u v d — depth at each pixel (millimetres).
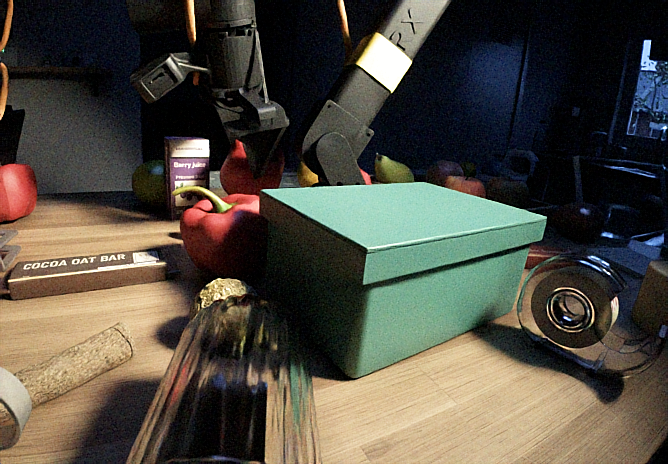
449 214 257
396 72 360
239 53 340
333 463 157
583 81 2970
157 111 5080
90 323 238
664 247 494
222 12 314
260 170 407
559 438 175
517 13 2463
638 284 385
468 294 251
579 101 3019
